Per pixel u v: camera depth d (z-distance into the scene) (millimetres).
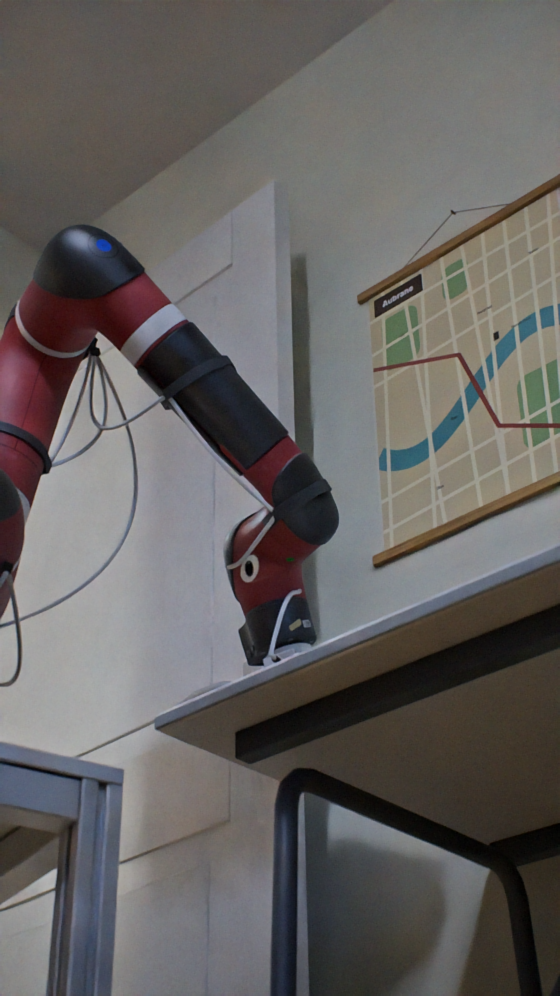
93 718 2350
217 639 2210
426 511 2232
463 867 1922
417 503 2253
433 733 1515
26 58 2981
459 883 1917
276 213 2564
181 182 3165
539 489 2082
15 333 1822
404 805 1684
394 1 2875
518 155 2432
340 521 2363
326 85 2923
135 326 1711
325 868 2085
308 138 2890
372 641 1339
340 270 2642
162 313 1718
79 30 2925
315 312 2642
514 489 2126
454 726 1500
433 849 1967
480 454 2203
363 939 1988
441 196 2528
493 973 1829
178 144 3176
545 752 1560
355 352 2515
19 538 1514
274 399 2339
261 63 2998
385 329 2480
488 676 1403
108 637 2411
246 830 1989
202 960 1955
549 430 2127
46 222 3371
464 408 2268
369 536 2302
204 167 3123
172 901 2043
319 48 2969
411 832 1602
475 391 2266
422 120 2655
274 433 1721
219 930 1961
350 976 1978
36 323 1789
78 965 1160
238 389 1721
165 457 2504
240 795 2025
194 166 3154
